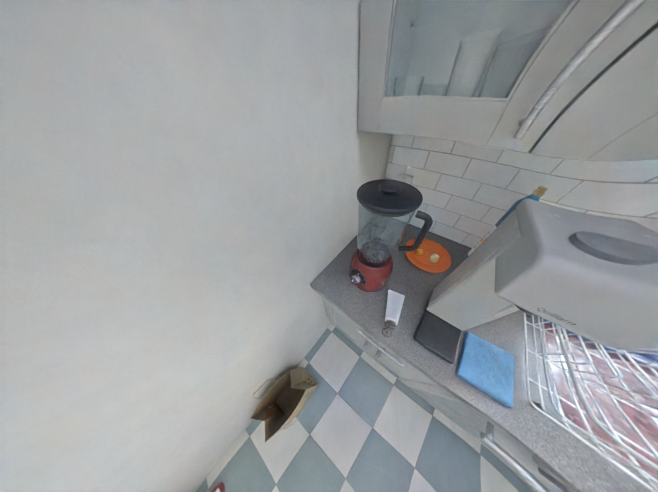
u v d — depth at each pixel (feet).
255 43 0.523
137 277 0.566
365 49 0.866
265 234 1.050
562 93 0.532
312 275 1.926
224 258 0.878
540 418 0.892
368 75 0.958
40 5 0.276
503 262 0.669
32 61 0.283
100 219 0.420
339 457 2.386
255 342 1.561
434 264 1.957
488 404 0.981
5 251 0.333
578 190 1.094
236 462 2.369
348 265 2.100
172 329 0.781
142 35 0.341
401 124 1.037
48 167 0.324
